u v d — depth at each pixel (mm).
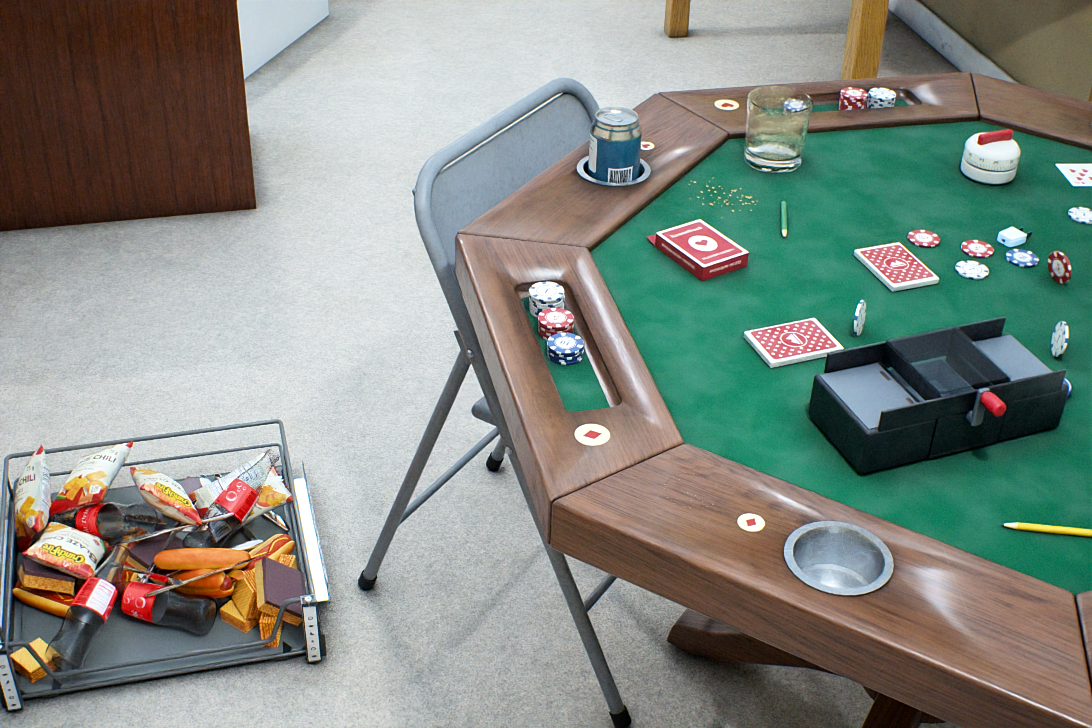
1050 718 1105
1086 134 1981
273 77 3941
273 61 4034
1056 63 3642
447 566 2336
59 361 2788
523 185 1808
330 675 2132
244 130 3199
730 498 1308
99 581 2122
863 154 1928
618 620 2244
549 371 1494
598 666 2016
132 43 3028
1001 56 3902
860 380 1391
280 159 3529
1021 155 1941
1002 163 1840
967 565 1240
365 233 3234
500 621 2235
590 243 1690
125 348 2831
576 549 1312
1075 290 1649
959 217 1788
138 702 2076
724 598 1238
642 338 1541
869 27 2973
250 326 2907
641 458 1355
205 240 3191
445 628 2219
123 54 3037
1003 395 1362
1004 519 1308
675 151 1896
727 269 1657
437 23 4301
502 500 2477
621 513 1287
